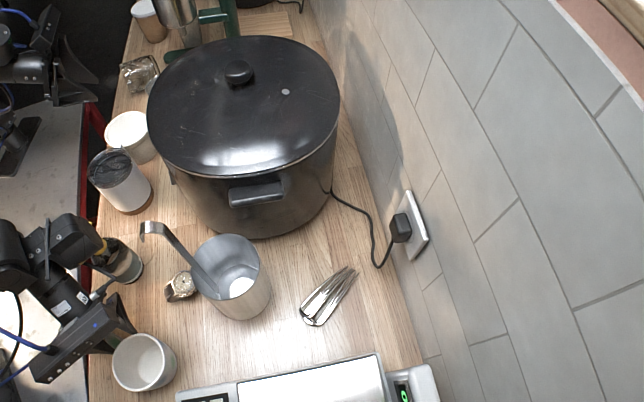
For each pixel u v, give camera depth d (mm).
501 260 322
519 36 244
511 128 277
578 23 196
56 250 399
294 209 604
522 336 301
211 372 563
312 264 665
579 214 219
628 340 185
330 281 650
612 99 177
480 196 342
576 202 221
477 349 389
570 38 198
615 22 169
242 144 476
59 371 360
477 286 373
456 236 406
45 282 404
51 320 615
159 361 560
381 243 691
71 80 581
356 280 653
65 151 814
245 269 624
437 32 363
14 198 742
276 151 481
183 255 426
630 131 170
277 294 634
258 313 608
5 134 741
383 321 618
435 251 472
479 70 305
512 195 291
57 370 359
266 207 562
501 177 303
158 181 739
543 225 258
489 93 297
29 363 352
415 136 475
